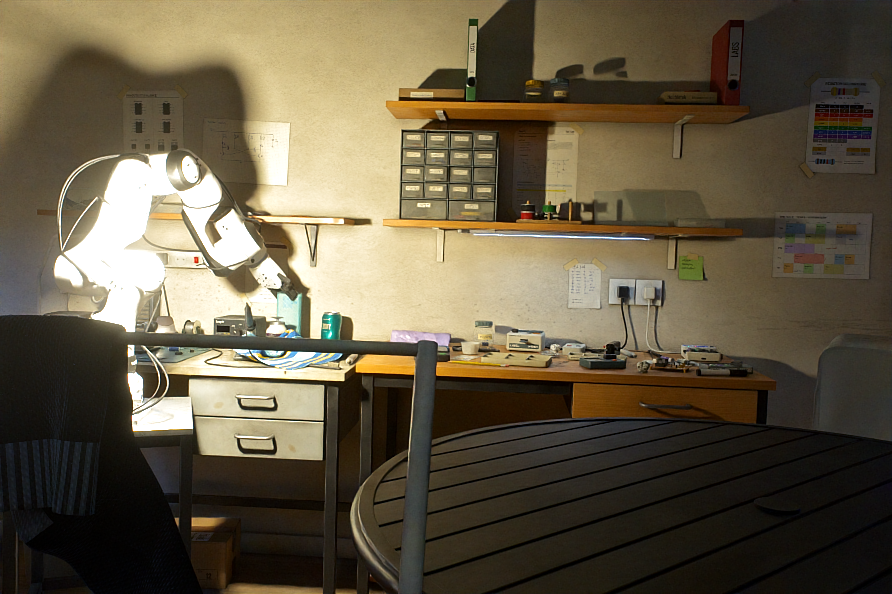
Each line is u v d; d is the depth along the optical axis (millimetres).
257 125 2752
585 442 1531
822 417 1926
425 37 2691
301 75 2731
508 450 1453
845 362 1898
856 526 1106
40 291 2774
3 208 2841
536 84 2527
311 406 2176
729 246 2653
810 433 1675
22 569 2651
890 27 2575
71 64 2791
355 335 2769
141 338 498
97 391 484
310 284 2771
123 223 1925
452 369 2174
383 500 1149
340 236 2753
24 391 494
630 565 940
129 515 524
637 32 2636
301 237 2764
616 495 1206
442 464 1346
